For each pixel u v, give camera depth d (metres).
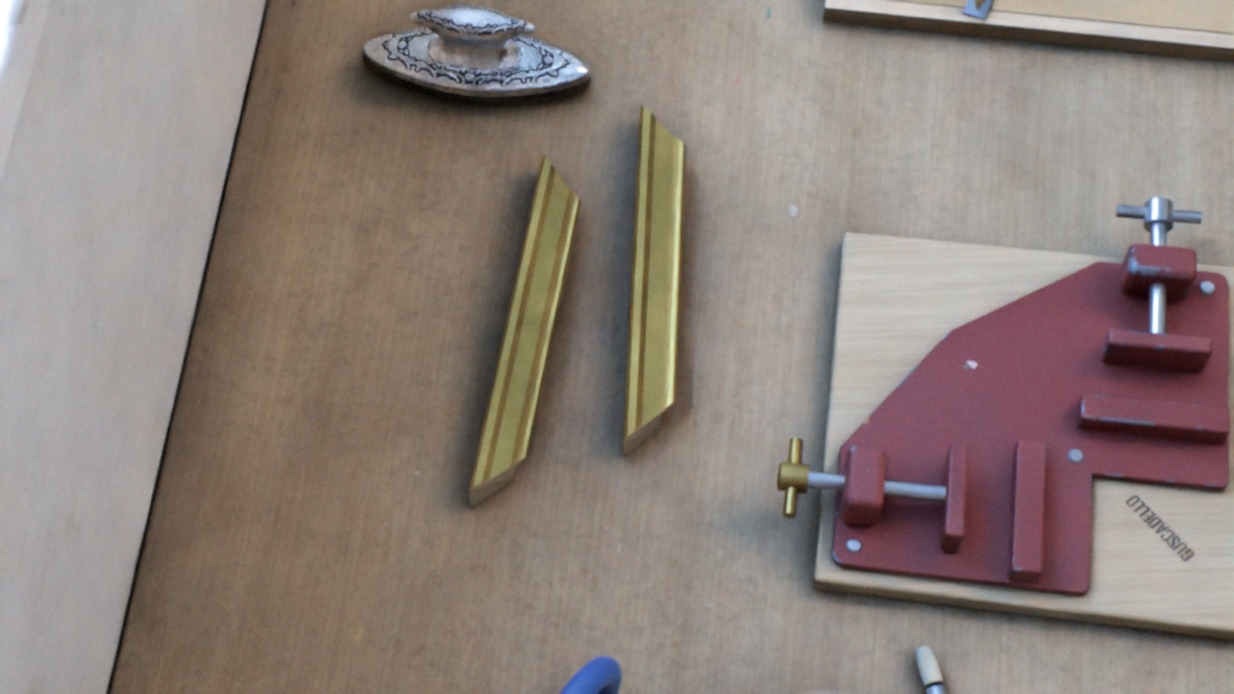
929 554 1.025
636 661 1.037
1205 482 1.024
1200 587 1.007
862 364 1.080
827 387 1.089
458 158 1.178
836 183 1.142
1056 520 1.025
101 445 1.013
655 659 1.036
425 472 1.096
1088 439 1.041
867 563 1.027
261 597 1.076
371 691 1.047
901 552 1.027
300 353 1.136
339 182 1.181
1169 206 1.072
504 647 1.048
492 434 1.079
